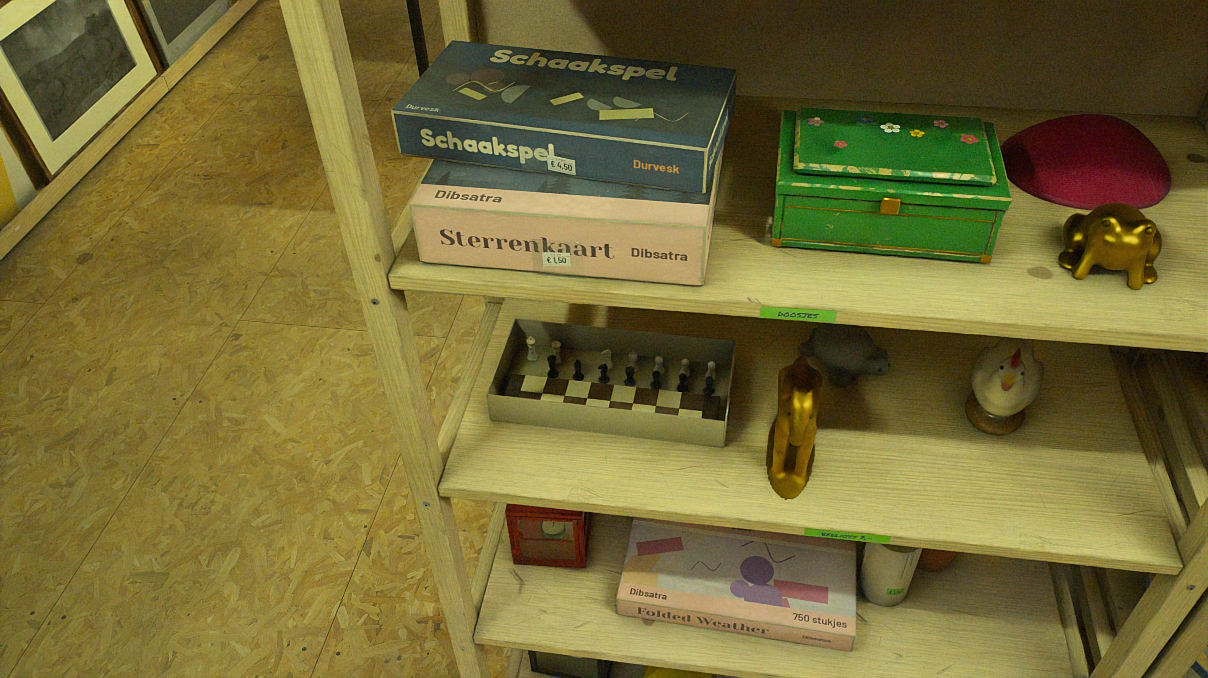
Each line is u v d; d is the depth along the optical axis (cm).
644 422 113.7
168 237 289.2
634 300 86.8
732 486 110.0
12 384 244.0
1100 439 113.5
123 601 195.7
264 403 236.2
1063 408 117.3
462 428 117.9
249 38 389.8
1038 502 107.0
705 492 109.4
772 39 107.5
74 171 304.9
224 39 389.8
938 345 126.2
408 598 194.2
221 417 233.2
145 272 276.8
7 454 226.4
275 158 320.7
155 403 237.4
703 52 109.9
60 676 183.8
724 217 94.5
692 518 107.8
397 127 89.3
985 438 114.1
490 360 126.7
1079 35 102.0
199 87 359.8
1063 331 81.7
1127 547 102.3
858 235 87.9
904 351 125.5
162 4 350.4
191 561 202.4
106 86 323.5
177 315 262.1
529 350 125.2
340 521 209.0
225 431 229.7
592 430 116.4
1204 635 107.6
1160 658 113.0
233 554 203.4
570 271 87.8
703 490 109.7
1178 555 101.4
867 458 112.4
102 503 214.7
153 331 257.5
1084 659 131.0
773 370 123.7
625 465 112.7
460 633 133.7
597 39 110.8
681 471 111.8
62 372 246.7
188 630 190.3
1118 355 126.3
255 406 235.6
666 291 86.4
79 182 313.5
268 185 308.7
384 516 209.6
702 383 122.0
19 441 229.4
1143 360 125.7
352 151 80.1
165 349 252.0
